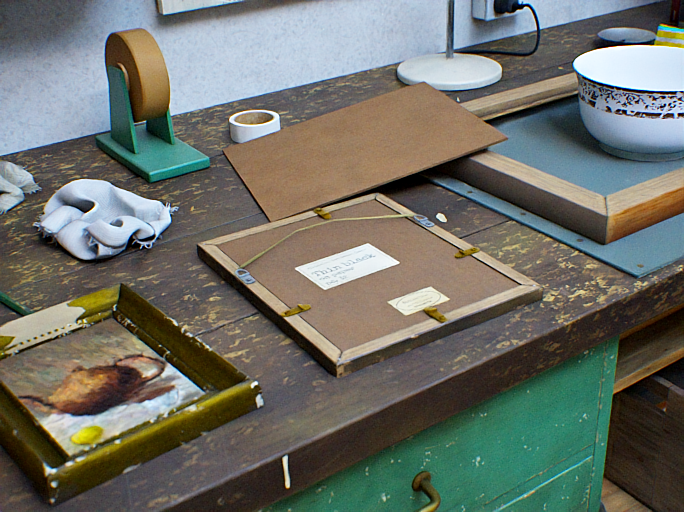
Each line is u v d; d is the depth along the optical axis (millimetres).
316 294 910
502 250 1011
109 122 1404
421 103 1282
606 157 1224
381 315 873
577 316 889
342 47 1599
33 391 792
